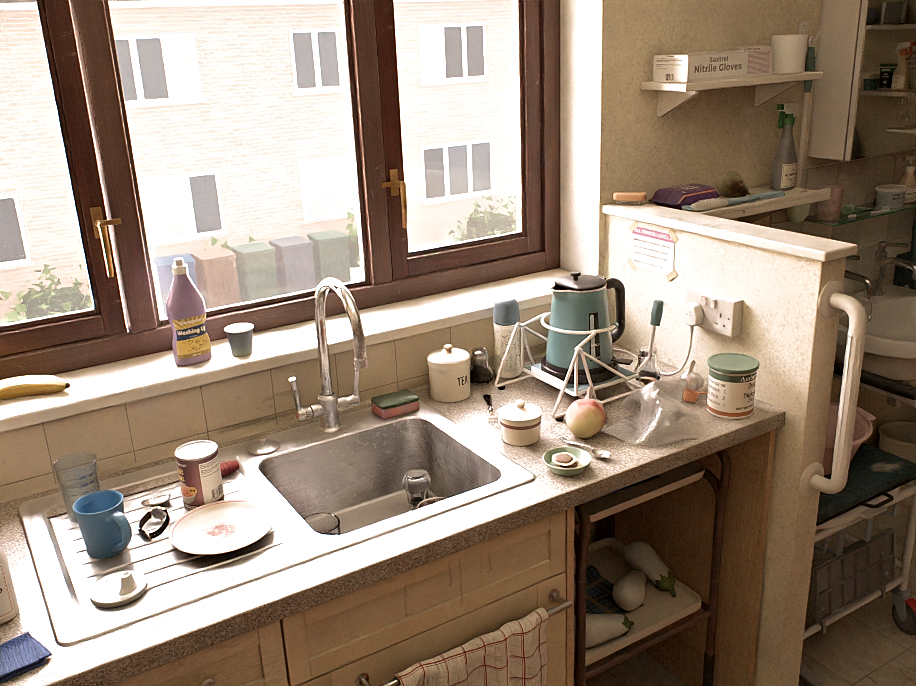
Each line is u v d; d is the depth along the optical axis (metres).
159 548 1.498
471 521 1.534
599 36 2.140
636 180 2.319
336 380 1.985
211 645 1.300
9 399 1.701
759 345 1.943
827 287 1.783
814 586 2.260
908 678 2.355
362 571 1.413
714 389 1.888
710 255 2.010
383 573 1.437
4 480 1.658
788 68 2.353
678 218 2.085
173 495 1.671
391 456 1.954
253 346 1.939
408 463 1.980
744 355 1.923
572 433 1.849
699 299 2.024
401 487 1.985
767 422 1.890
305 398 1.955
